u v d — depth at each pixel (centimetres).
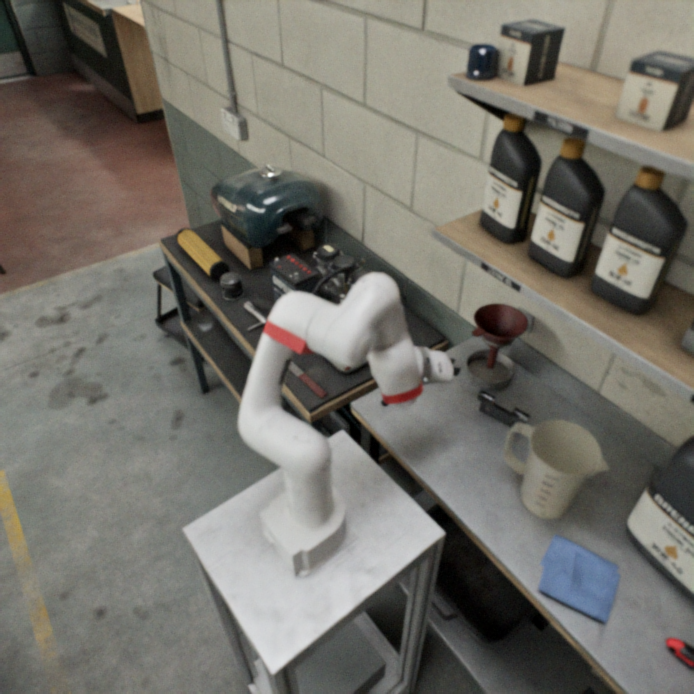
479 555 167.7
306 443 87.0
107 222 375.5
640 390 117.6
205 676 170.4
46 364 272.8
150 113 507.8
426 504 181.2
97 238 360.2
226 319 173.0
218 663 173.1
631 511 112.1
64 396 257.0
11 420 246.1
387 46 139.4
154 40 270.2
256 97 207.6
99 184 417.4
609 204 106.6
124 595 188.8
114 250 349.6
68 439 238.4
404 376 95.5
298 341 86.4
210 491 219.3
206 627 181.1
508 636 142.0
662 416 115.7
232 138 239.8
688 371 85.0
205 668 172.1
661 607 97.9
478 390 136.9
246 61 202.5
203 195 301.4
